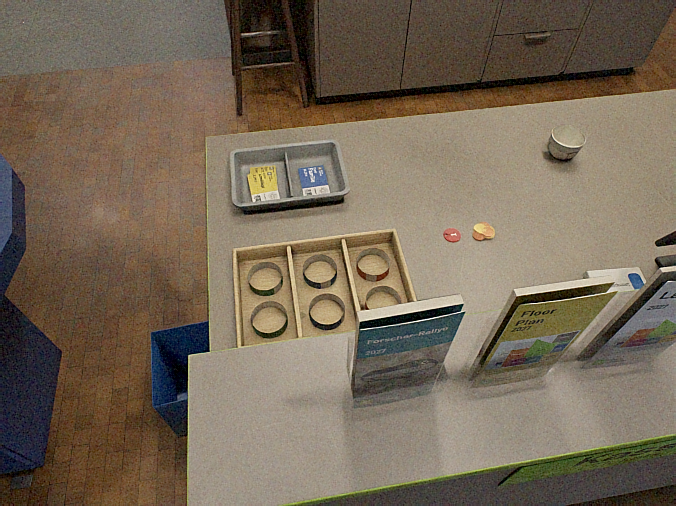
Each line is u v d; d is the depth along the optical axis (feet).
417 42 7.977
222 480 1.888
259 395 2.079
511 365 1.939
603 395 2.097
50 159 7.942
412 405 2.062
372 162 3.587
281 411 2.041
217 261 3.074
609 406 2.070
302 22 8.955
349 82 8.365
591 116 3.910
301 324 2.814
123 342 6.137
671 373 2.157
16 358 5.047
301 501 1.853
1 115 8.536
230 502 1.845
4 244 3.330
